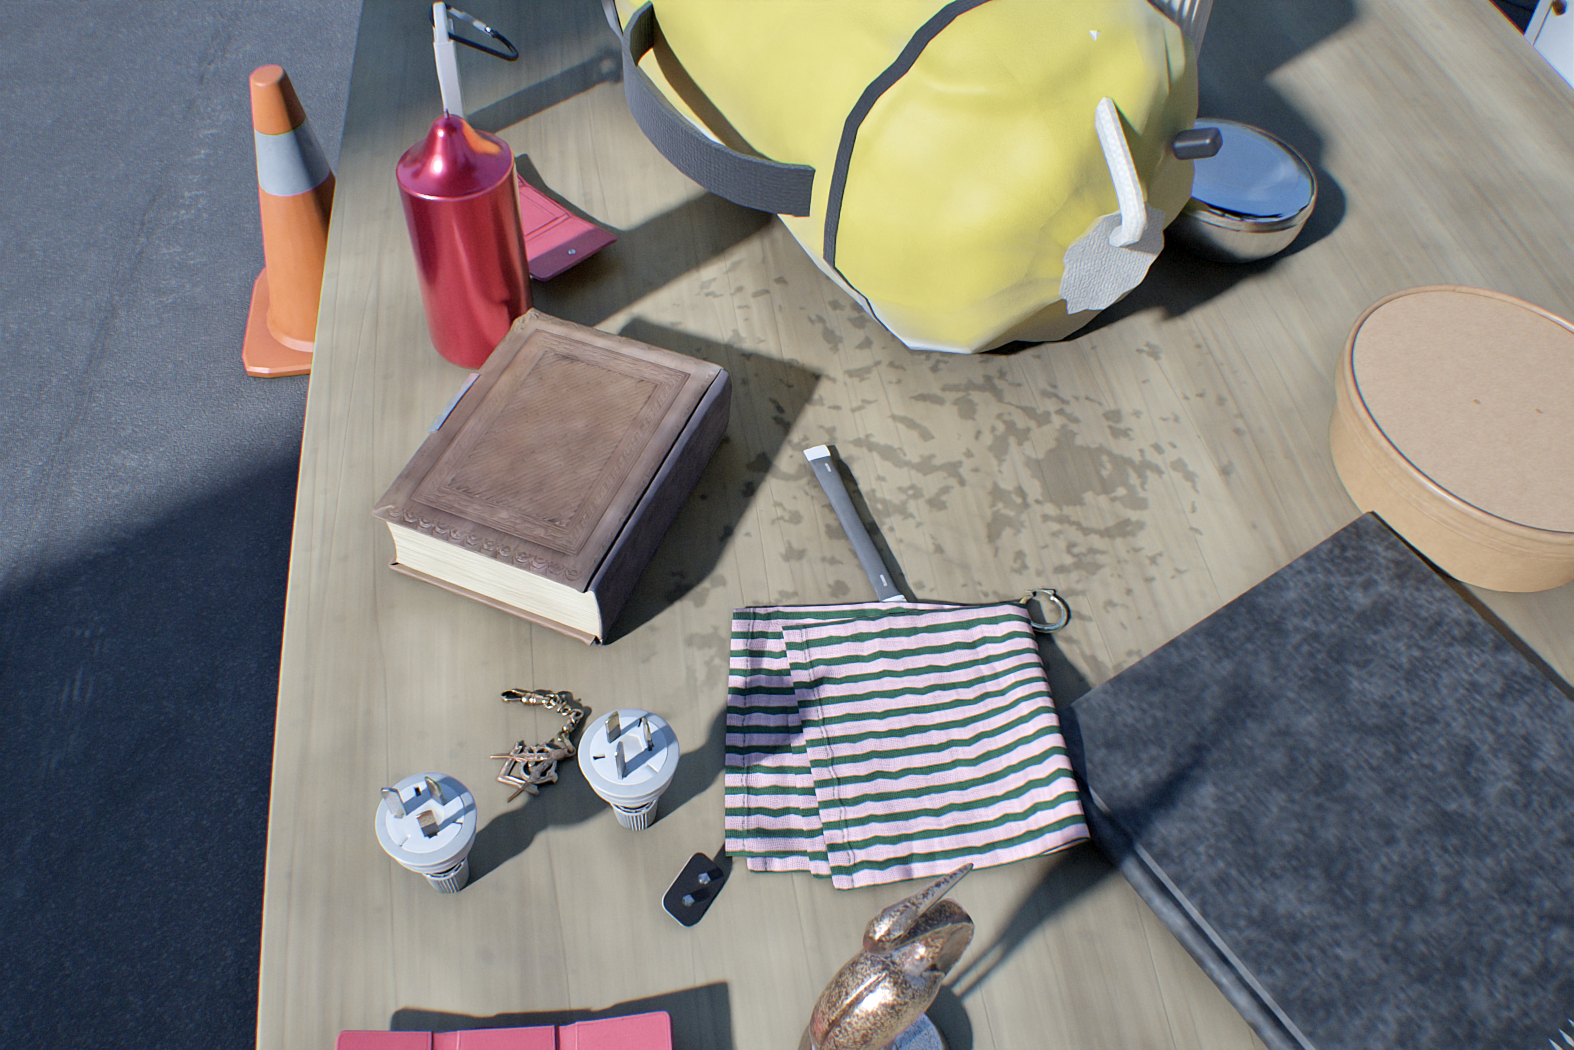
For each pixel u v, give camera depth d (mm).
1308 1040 479
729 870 542
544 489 609
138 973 1427
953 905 390
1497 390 650
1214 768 555
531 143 859
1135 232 609
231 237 2247
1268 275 785
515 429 632
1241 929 508
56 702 1650
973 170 604
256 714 1646
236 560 1800
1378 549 631
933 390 716
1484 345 672
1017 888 537
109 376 2030
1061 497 670
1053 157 605
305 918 525
